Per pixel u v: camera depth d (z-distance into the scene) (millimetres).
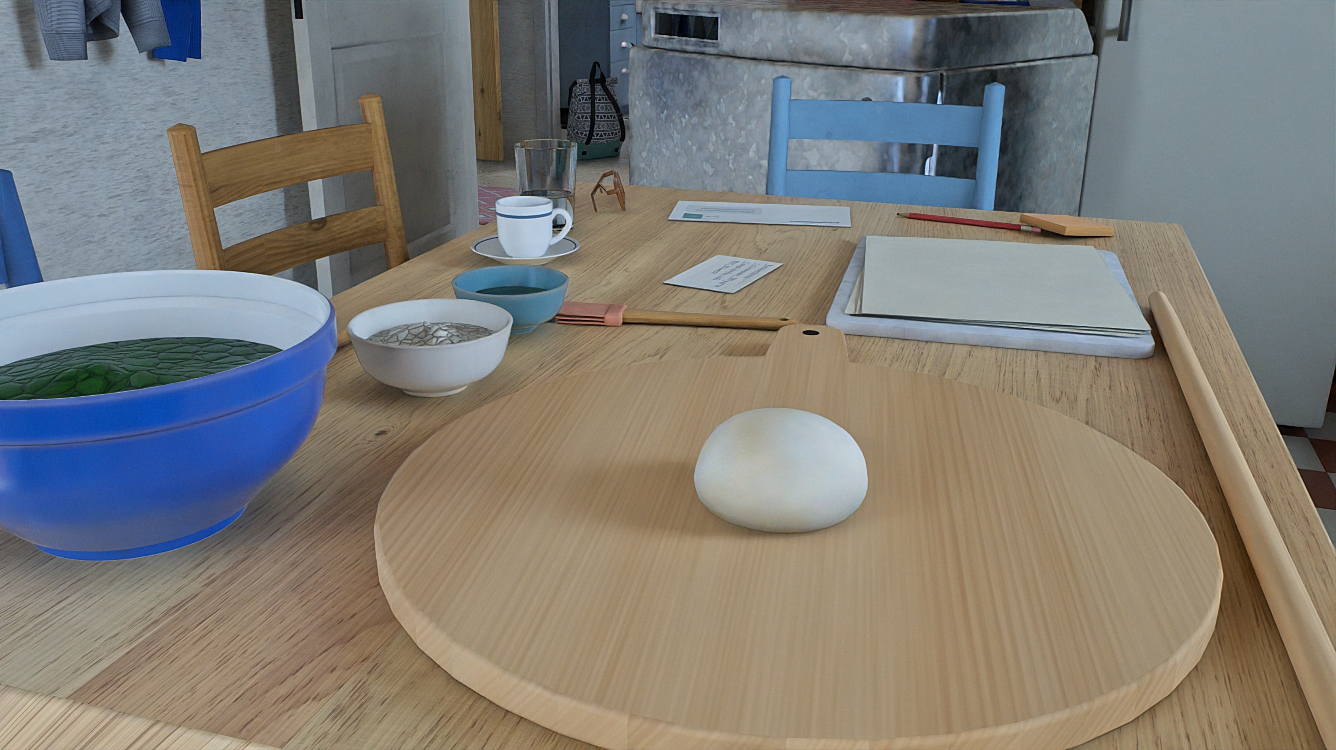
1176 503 650
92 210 2479
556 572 571
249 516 667
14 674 520
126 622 561
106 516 567
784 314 1050
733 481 604
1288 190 2544
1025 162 2248
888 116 1848
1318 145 2498
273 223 3083
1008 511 639
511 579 564
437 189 3657
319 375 641
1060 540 608
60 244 2407
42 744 514
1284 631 543
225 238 2904
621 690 480
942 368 917
